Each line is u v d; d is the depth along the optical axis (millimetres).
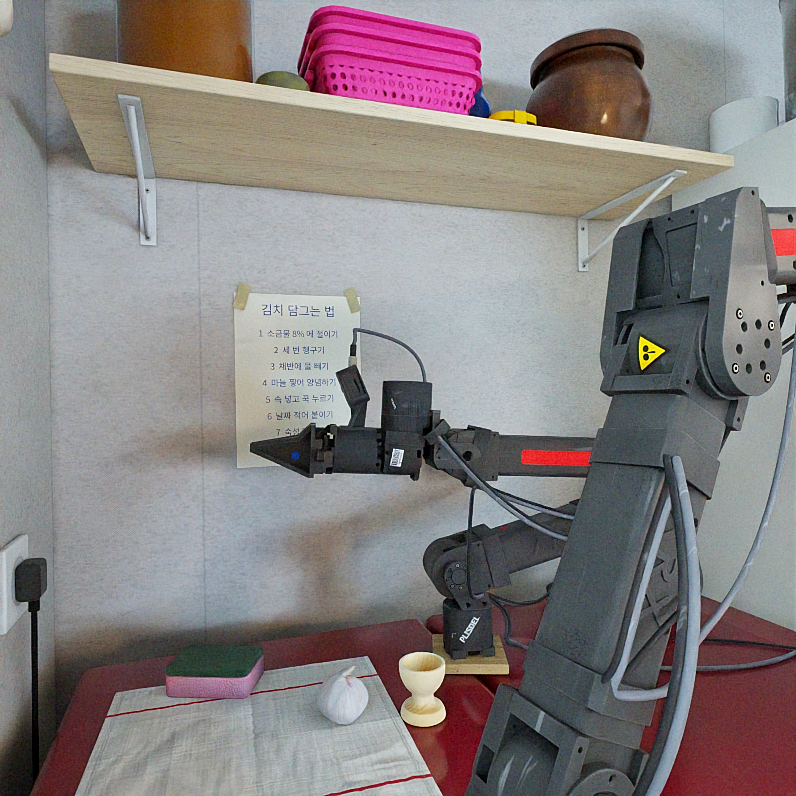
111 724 588
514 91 1054
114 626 830
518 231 1052
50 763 530
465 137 744
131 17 671
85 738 567
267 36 912
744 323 322
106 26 838
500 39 1046
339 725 577
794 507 885
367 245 960
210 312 878
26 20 722
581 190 947
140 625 841
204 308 876
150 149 760
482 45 1034
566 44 865
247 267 897
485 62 1035
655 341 345
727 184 986
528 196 970
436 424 697
